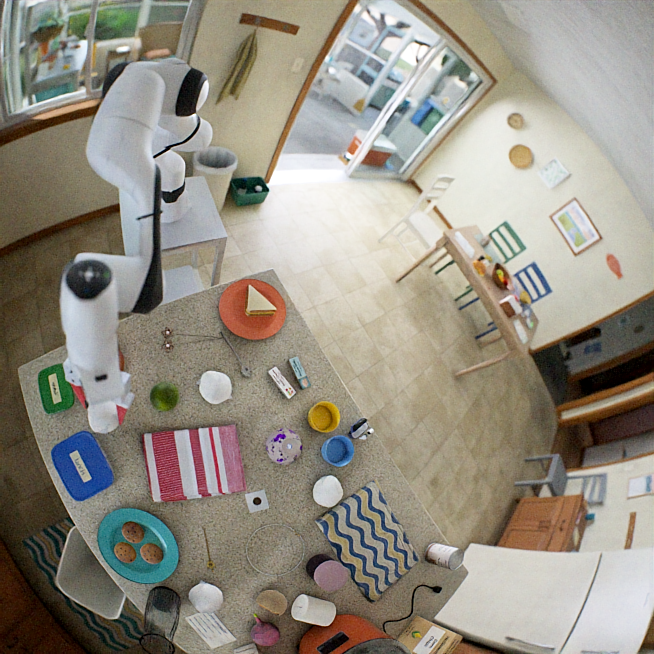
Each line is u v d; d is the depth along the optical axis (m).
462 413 2.251
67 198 1.113
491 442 2.284
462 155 3.071
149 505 0.432
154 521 0.411
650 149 0.678
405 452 1.820
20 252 1.021
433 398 2.160
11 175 0.640
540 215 2.649
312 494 0.616
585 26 0.327
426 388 2.169
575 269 2.537
